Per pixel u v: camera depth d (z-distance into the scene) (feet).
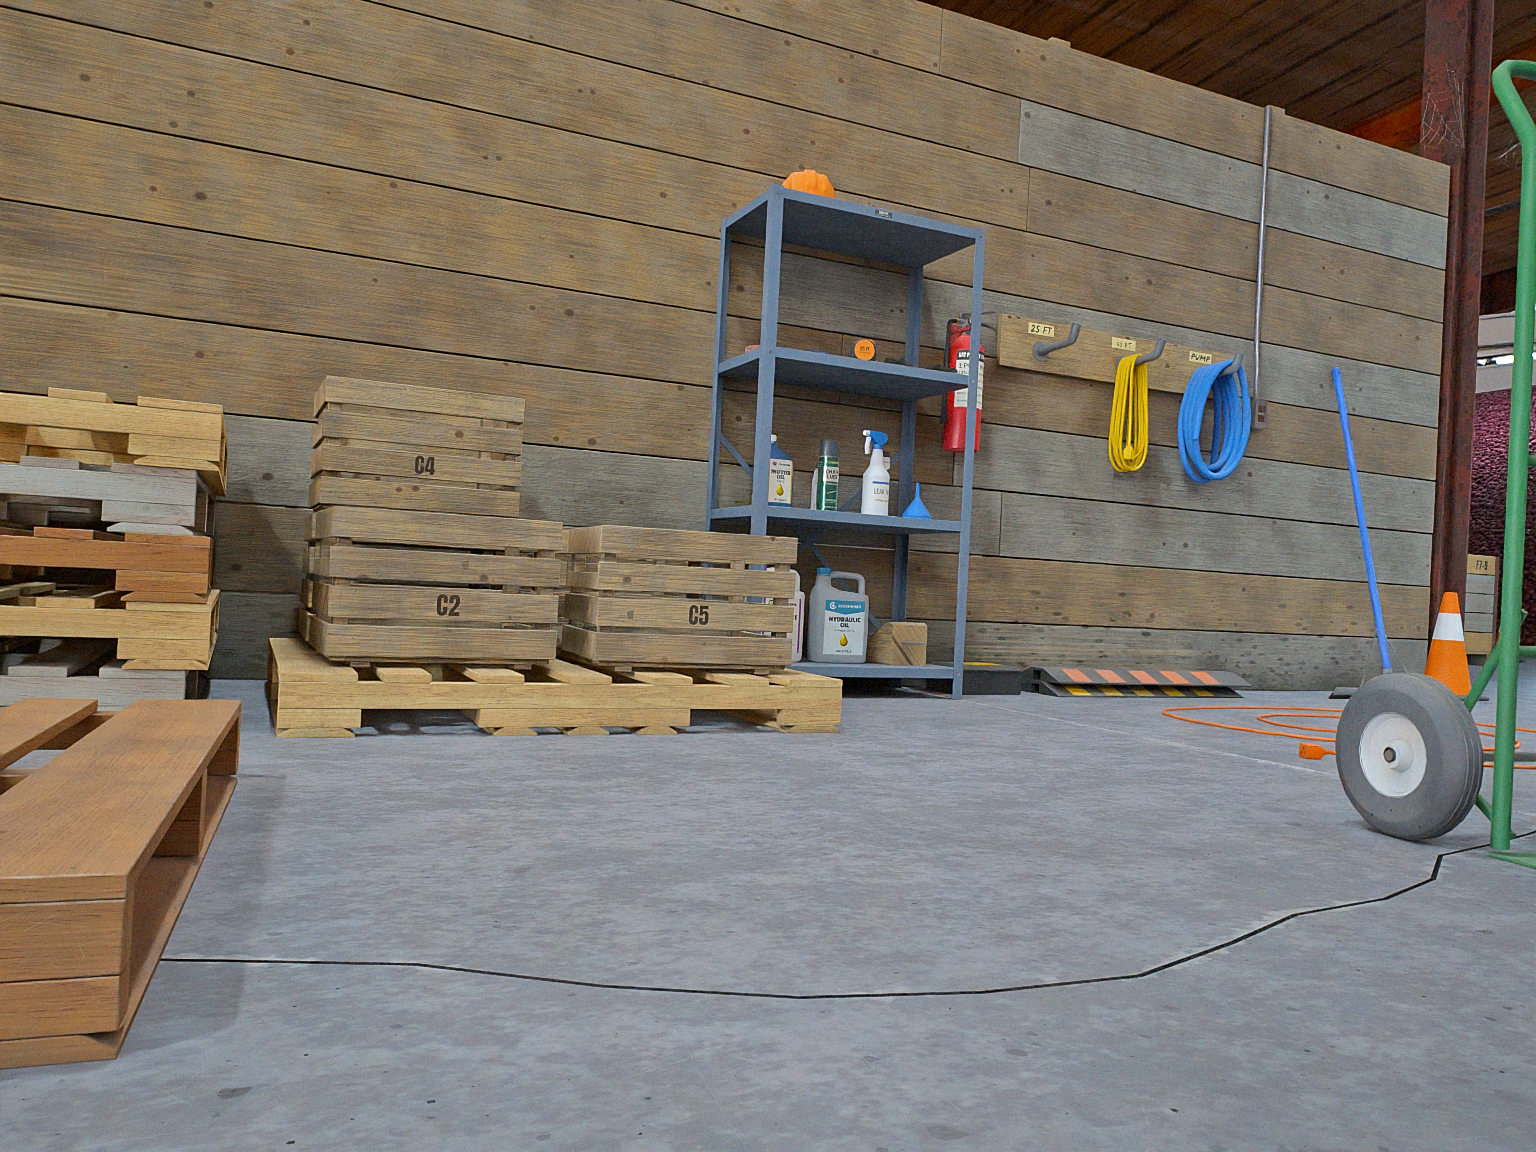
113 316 9.818
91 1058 2.476
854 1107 2.448
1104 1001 3.177
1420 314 16.942
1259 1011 3.162
